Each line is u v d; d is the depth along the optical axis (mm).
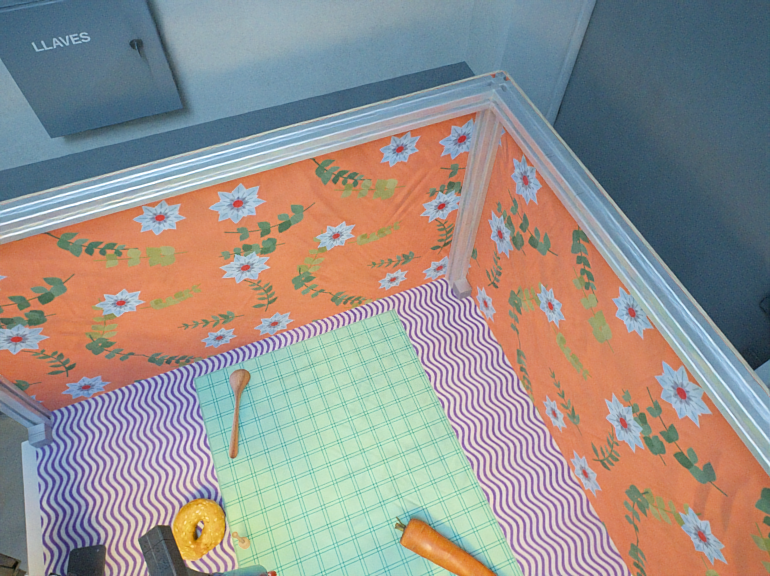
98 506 1213
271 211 1068
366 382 1368
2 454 2161
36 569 1150
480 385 1365
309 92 1535
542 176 918
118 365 1282
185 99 1420
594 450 1127
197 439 1292
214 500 1220
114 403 1339
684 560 951
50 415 1316
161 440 1291
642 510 1027
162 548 658
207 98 1440
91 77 1205
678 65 1179
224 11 1277
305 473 1251
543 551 1167
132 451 1277
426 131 1054
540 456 1273
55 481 1241
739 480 767
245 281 1211
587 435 1135
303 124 931
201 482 1241
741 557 812
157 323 1212
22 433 2206
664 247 1378
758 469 728
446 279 1527
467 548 1169
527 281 1171
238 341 1395
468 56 1608
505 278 1267
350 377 1375
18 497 2076
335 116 940
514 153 1058
